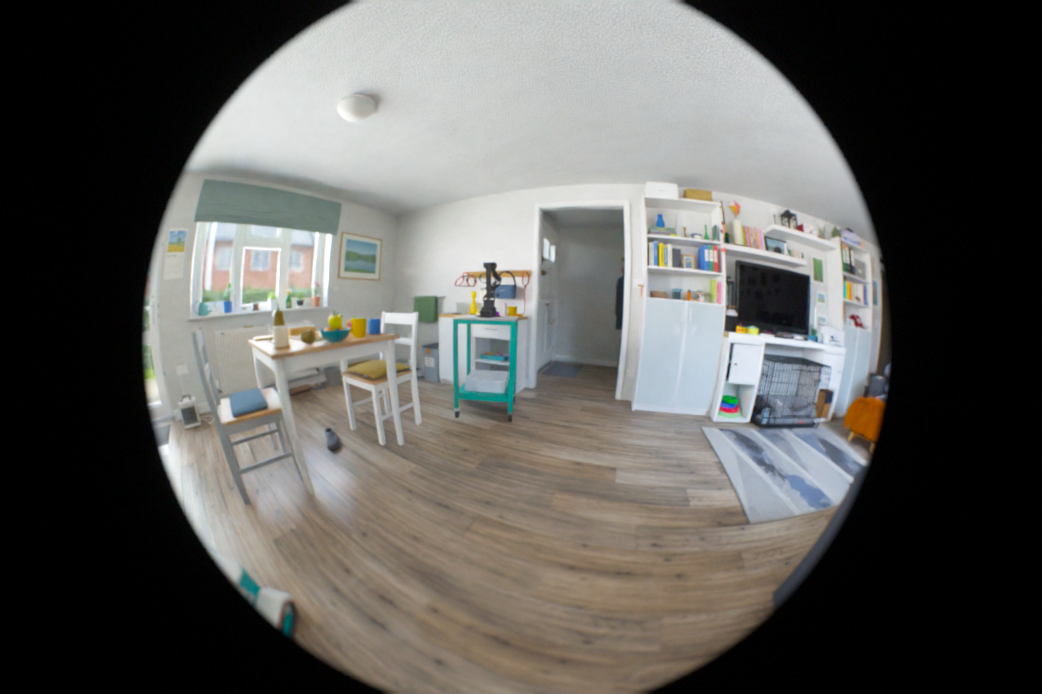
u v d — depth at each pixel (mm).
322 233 2274
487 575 665
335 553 594
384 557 661
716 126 959
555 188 2529
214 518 362
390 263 3449
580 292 4128
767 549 462
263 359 894
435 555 730
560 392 2774
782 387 1765
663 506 973
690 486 1077
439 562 699
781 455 1054
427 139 1576
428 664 266
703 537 701
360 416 1849
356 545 675
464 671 264
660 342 2063
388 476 1184
